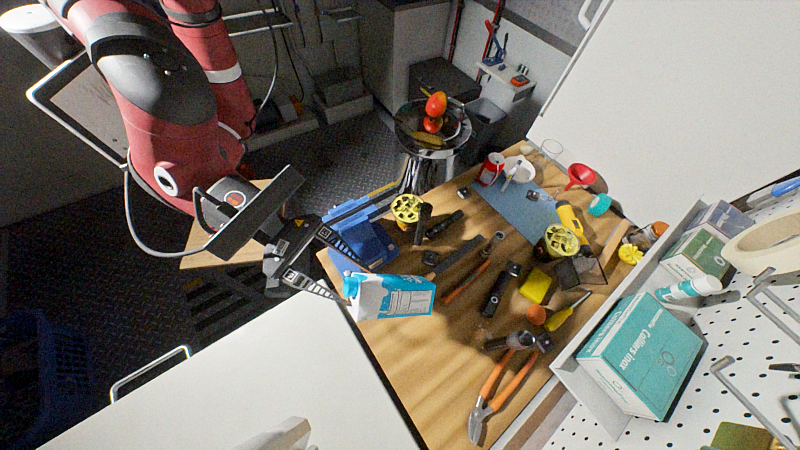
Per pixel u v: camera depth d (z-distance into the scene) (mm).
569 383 309
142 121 252
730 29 490
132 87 233
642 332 300
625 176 774
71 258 1439
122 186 1716
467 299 640
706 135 589
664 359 287
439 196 802
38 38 355
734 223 422
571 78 766
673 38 558
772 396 212
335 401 511
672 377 277
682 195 681
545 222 788
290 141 2081
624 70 655
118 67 229
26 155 1326
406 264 673
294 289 1312
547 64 1438
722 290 373
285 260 351
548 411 465
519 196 833
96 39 219
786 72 461
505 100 1779
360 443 481
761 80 489
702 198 649
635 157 729
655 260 415
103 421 460
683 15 530
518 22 1454
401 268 666
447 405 520
